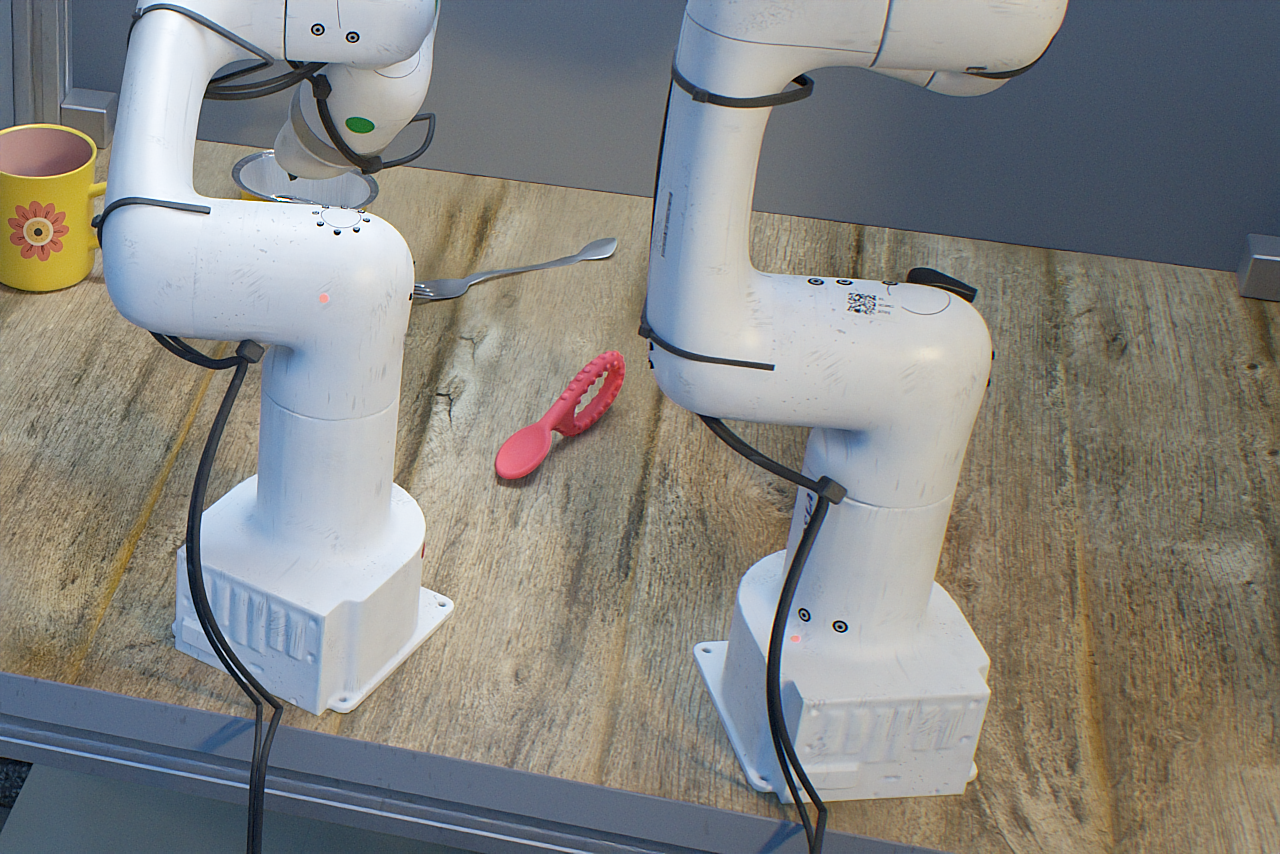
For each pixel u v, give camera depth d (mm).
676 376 1278
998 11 1156
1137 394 1693
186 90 1404
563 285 1829
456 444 1656
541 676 1451
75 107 2012
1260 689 1431
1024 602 1502
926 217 1878
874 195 1881
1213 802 1352
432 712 1426
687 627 1488
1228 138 1775
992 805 1353
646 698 1433
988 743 1395
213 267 1334
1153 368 1720
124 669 1463
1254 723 1406
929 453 1270
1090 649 1464
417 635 1477
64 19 1995
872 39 1175
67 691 1456
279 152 1779
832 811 1351
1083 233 1847
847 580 1324
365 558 1424
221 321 1347
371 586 1404
